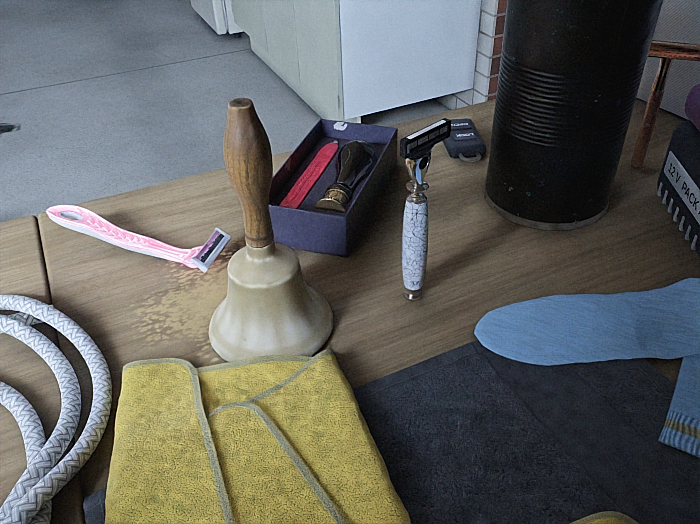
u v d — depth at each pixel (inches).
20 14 153.82
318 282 18.16
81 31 143.51
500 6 89.62
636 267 18.26
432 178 22.43
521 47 17.28
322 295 17.71
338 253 19.01
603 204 19.88
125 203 21.74
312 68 95.64
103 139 102.40
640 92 26.55
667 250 18.83
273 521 12.06
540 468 13.09
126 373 15.19
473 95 100.01
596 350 15.46
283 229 19.11
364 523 11.94
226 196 21.91
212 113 108.90
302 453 13.26
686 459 13.16
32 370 15.86
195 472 12.83
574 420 13.99
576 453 13.34
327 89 92.62
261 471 12.90
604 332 15.92
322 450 13.23
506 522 12.20
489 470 13.08
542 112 17.70
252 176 13.47
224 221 20.72
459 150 23.14
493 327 16.20
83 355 15.80
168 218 20.95
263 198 14.08
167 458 13.10
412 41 90.11
